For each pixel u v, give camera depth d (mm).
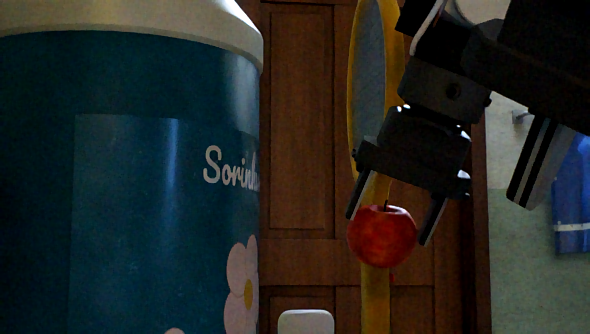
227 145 305
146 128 284
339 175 2865
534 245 2845
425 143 806
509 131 2888
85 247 274
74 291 272
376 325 934
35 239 277
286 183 2838
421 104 785
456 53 768
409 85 796
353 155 830
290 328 781
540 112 408
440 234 2888
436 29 798
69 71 283
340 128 2888
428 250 2874
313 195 2846
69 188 277
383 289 941
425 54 785
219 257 297
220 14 306
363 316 950
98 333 271
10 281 277
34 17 286
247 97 322
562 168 2802
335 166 2867
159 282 280
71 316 271
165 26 291
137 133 283
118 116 282
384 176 922
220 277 296
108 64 284
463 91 775
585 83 391
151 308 277
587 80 391
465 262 2846
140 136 283
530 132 428
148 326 276
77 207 276
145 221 280
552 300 2828
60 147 280
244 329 308
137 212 280
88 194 277
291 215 2825
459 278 2876
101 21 284
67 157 279
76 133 279
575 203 2789
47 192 278
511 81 413
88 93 282
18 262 277
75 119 280
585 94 391
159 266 280
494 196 2848
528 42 405
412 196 2897
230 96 310
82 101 281
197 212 291
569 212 2775
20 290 275
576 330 2826
